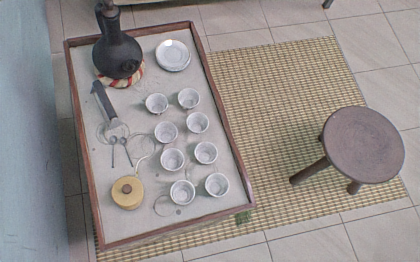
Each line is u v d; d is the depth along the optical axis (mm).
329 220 1428
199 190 962
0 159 780
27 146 993
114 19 851
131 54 977
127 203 864
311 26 1825
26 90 1085
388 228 1442
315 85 1676
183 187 947
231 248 1340
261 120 1568
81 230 1306
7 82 921
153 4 1766
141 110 1038
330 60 1744
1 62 903
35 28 1371
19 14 1169
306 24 1826
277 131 1555
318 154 1533
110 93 1049
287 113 1598
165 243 1316
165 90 1074
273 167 1485
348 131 1222
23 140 967
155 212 926
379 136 1228
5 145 825
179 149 1003
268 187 1448
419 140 1624
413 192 1518
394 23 1895
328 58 1748
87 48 1102
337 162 1166
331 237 1401
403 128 1641
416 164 1573
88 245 1288
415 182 1538
